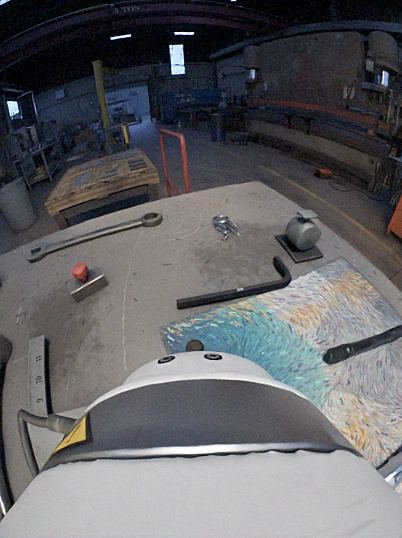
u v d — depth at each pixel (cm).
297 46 231.4
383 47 94.1
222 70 1150.5
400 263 148.0
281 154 404.8
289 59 270.9
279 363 17.9
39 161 518.4
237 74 1037.9
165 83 1203.5
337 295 22.9
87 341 20.5
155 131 819.3
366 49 278.2
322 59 210.0
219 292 23.4
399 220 156.5
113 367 18.5
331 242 30.5
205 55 1117.1
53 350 19.5
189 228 34.8
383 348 17.0
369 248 165.3
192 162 362.8
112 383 17.3
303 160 363.3
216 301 23.8
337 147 291.1
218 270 27.4
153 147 512.5
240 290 23.3
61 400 15.5
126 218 39.1
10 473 8.2
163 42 930.9
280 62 295.4
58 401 15.4
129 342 20.5
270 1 360.4
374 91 168.0
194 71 1192.8
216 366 7.1
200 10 383.5
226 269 27.4
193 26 726.2
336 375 16.1
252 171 312.5
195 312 22.9
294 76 290.1
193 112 762.4
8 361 17.8
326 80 234.3
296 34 463.2
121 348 20.0
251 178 288.5
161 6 337.7
